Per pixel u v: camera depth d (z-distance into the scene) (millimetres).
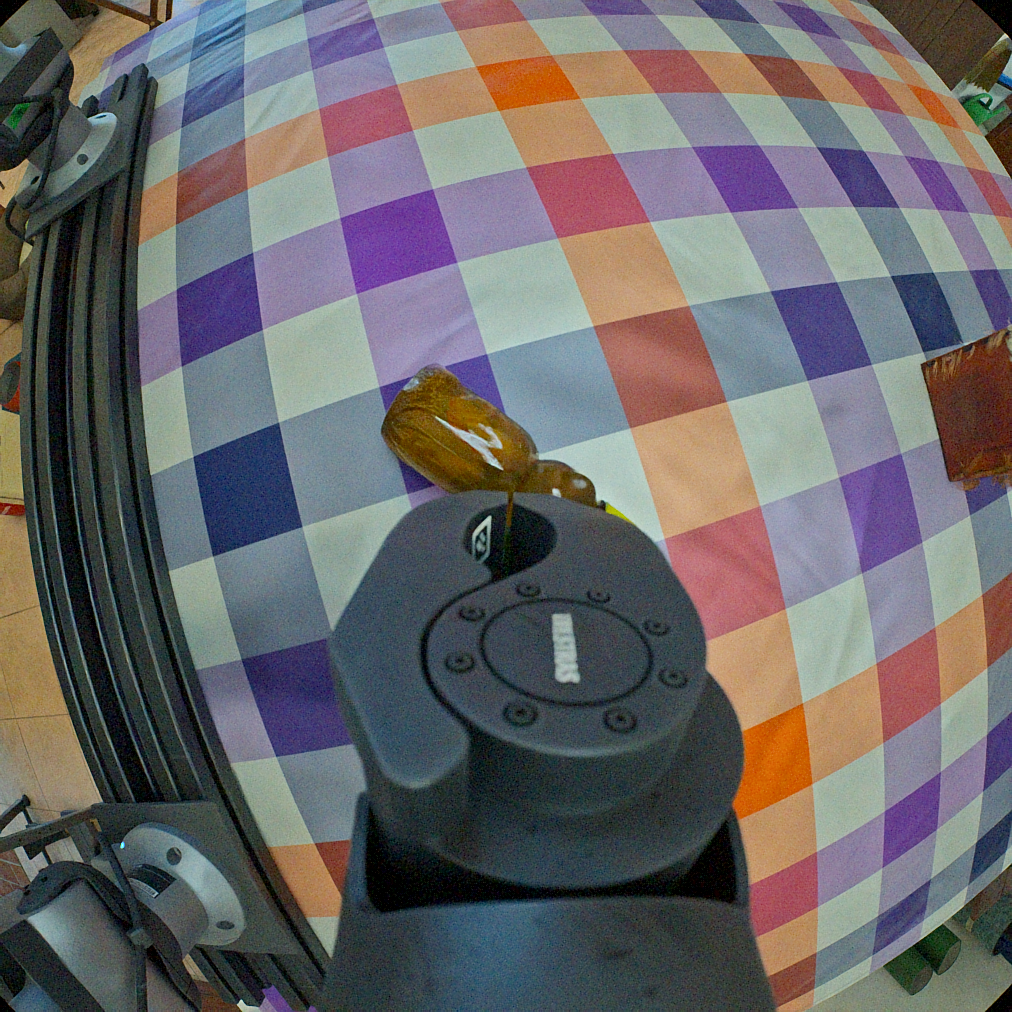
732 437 292
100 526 255
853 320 296
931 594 283
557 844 52
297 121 313
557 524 117
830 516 288
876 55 320
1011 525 285
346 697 61
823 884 270
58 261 273
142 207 311
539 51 315
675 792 60
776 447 291
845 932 265
